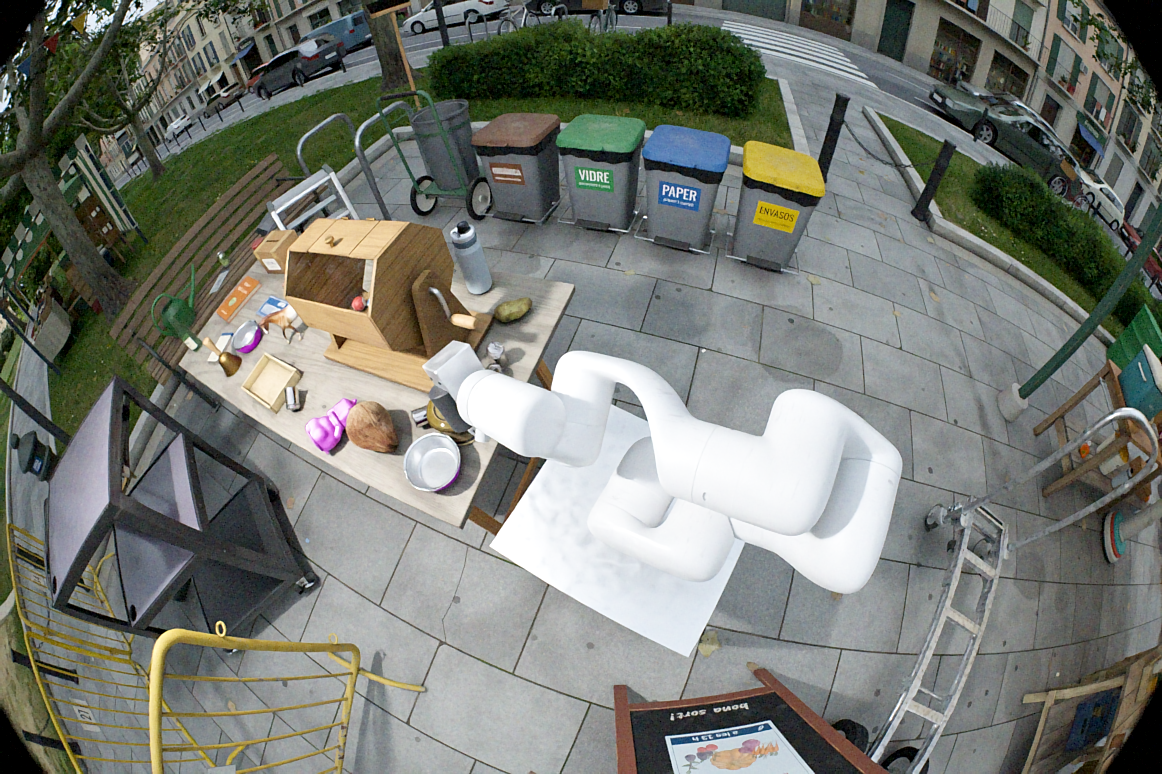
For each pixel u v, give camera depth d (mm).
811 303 1997
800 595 1263
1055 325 1798
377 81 5406
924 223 2437
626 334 1956
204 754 736
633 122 1946
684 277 2139
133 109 4767
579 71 3158
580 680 1190
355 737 1043
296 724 1038
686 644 665
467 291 1122
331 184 1919
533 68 3238
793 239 1867
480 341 1007
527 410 402
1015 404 1389
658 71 2893
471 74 3434
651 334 1948
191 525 864
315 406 956
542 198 2301
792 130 3023
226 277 1920
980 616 847
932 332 1842
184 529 762
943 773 621
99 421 646
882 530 319
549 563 773
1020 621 893
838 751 523
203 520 888
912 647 1040
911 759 659
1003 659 829
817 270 2133
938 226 2291
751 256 2008
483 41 3403
